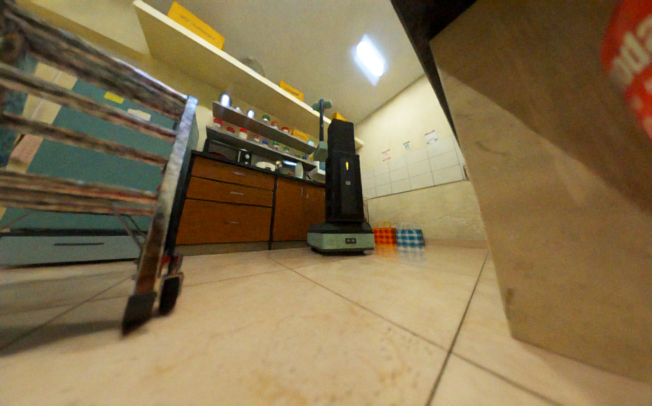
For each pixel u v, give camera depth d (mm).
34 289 392
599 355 179
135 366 183
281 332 257
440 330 262
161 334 243
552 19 246
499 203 273
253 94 1919
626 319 169
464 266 744
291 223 1519
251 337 244
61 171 690
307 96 2669
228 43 1884
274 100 2011
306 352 215
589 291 192
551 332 210
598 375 168
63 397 142
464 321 288
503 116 284
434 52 409
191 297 383
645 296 162
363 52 1959
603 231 190
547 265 222
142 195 325
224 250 1136
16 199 401
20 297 342
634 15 97
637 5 95
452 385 166
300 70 2225
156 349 212
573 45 226
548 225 227
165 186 363
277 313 317
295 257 987
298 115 2279
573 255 206
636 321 164
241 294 409
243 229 1221
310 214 1698
